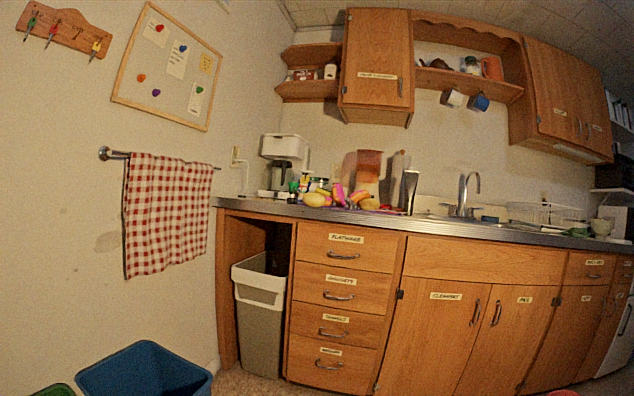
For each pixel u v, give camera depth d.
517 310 0.719
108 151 0.455
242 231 1.175
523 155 1.186
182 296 0.832
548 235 0.656
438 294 0.800
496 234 0.716
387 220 0.808
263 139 1.230
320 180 1.367
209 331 1.006
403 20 1.022
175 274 0.794
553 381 0.642
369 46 1.079
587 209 1.046
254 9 0.971
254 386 0.996
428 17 1.002
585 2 0.352
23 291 0.238
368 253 0.856
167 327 0.741
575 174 1.069
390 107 1.096
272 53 1.268
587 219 1.048
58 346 0.306
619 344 0.511
